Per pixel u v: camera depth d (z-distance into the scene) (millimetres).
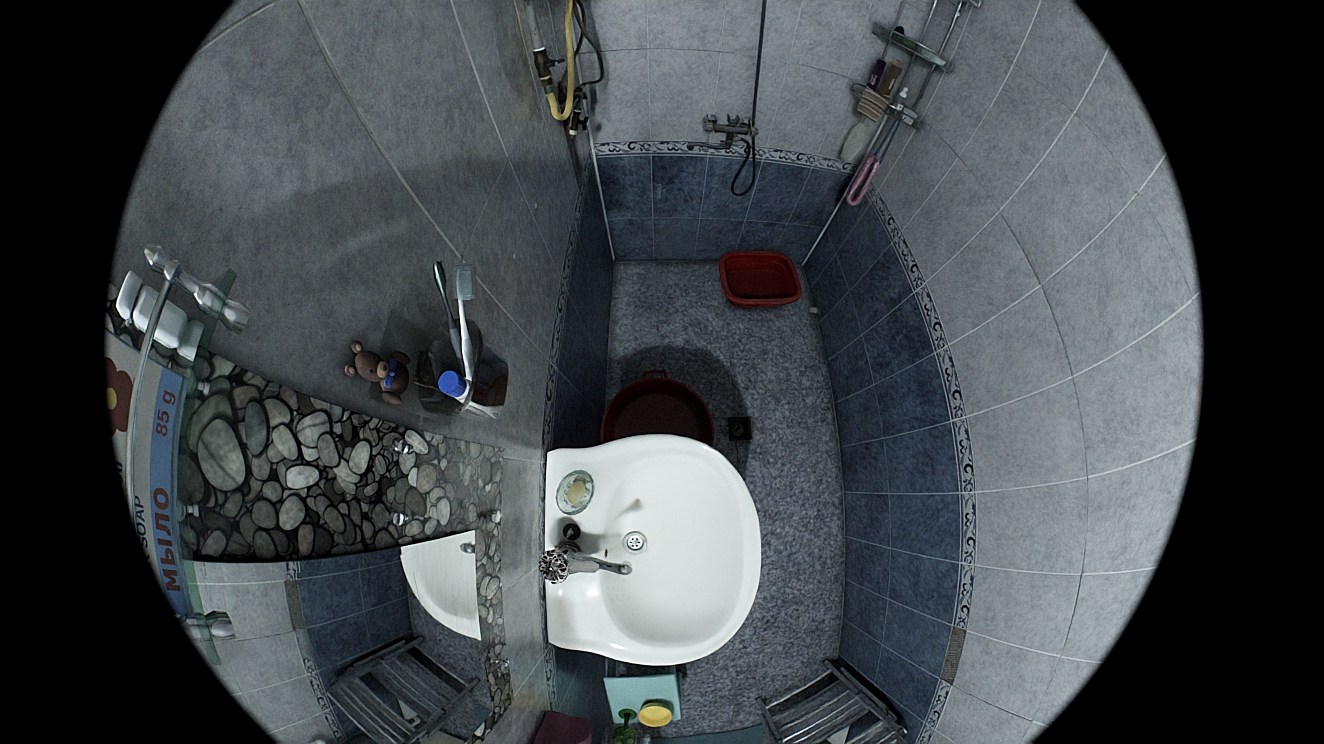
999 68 256
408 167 238
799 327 1737
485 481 399
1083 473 208
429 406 307
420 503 254
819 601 1134
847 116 903
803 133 1027
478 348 426
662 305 1799
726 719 852
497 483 434
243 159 55
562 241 842
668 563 716
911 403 943
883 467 1073
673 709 673
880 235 1087
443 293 280
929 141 673
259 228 88
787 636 1066
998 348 547
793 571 1218
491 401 357
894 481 985
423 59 195
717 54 754
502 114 413
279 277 114
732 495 667
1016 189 392
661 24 656
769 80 827
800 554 1252
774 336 1716
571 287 956
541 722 335
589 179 1144
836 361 1537
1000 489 474
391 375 227
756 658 1026
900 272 991
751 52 730
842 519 1307
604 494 667
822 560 1228
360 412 201
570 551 583
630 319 1767
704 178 1312
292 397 123
